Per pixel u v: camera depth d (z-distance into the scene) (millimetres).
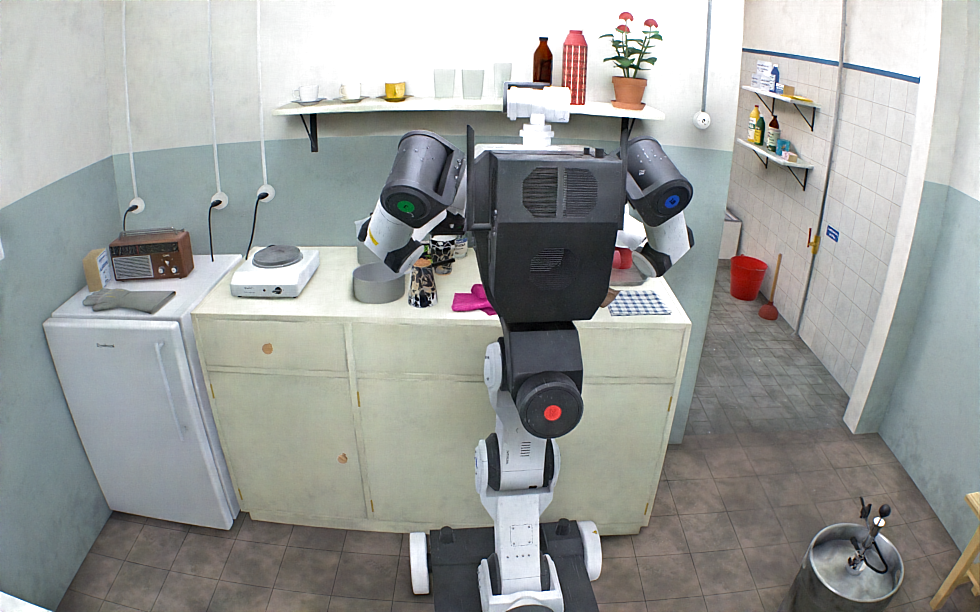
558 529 1769
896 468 2279
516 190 930
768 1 3562
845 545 1429
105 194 1936
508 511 1483
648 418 1772
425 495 1905
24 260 1478
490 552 1734
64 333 1573
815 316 3248
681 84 1877
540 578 1480
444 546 1725
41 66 1416
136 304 1637
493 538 1788
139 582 1679
